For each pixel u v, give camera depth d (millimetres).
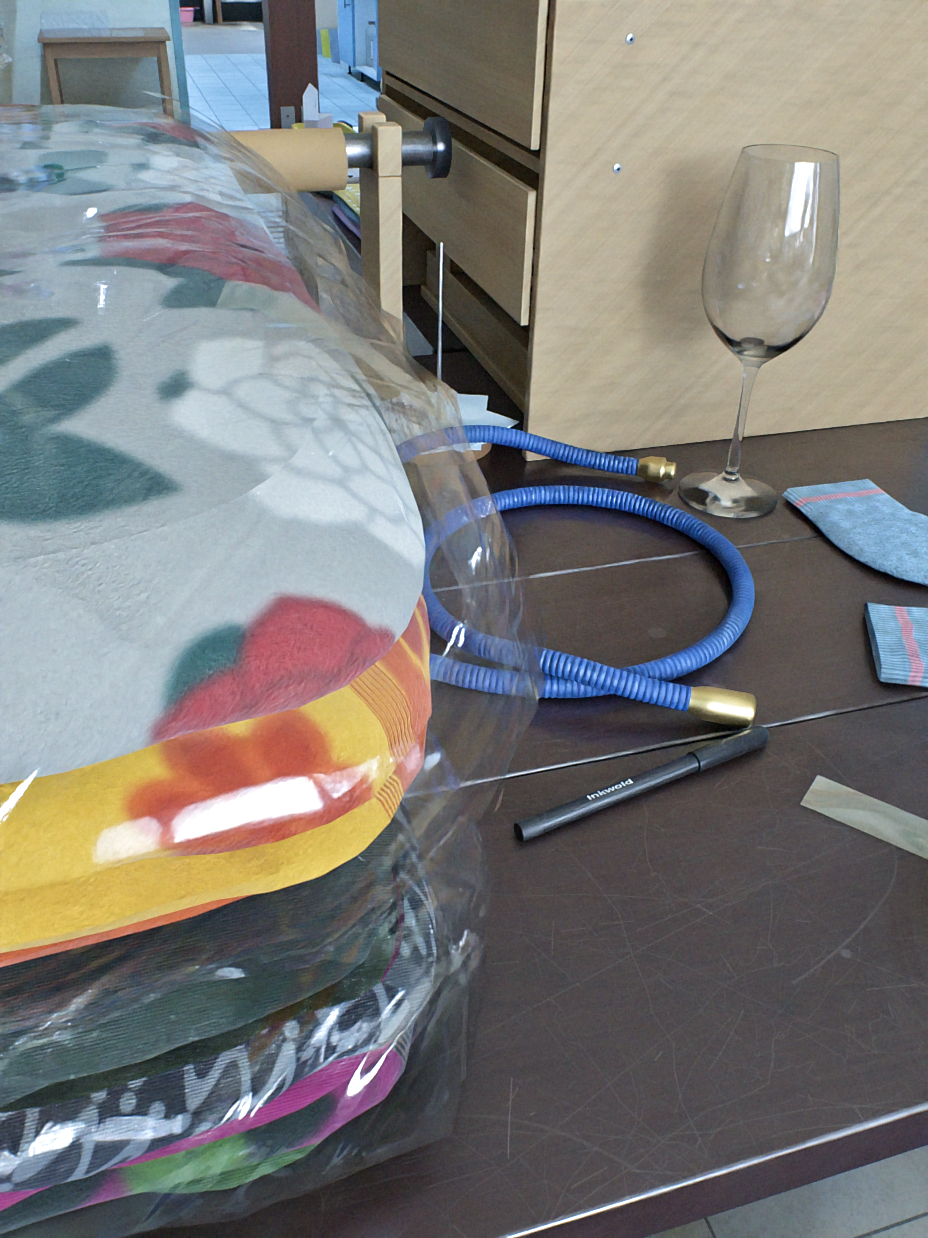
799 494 726
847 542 675
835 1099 363
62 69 5255
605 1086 366
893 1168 1066
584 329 730
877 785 496
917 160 731
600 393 762
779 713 540
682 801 485
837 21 661
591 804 471
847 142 709
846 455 800
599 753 511
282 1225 324
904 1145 374
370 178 783
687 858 455
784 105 682
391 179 762
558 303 714
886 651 571
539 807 479
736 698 519
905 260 774
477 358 945
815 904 436
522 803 481
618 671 527
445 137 772
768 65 664
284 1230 323
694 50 645
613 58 634
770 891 441
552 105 640
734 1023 388
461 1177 338
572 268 703
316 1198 331
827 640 595
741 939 420
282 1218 326
